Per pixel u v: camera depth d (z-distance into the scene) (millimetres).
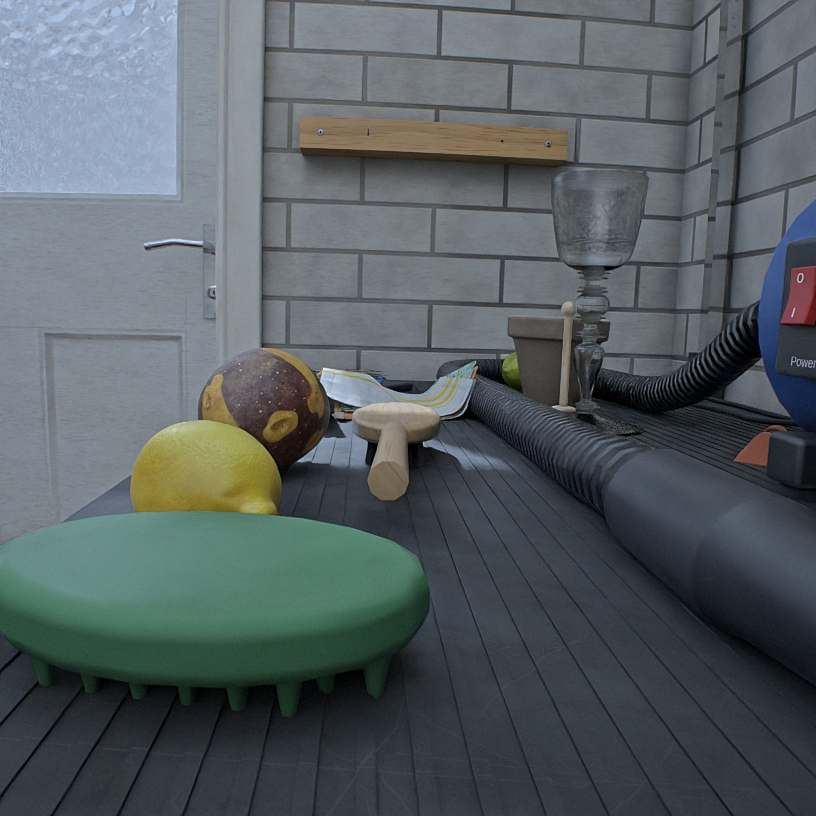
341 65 956
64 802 116
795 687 162
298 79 955
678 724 145
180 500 217
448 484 361
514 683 163
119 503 307
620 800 121
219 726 142
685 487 207
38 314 1224
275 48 947
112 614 133
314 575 154
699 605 185
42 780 121
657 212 1017
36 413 1251
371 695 155
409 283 1009
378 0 946
